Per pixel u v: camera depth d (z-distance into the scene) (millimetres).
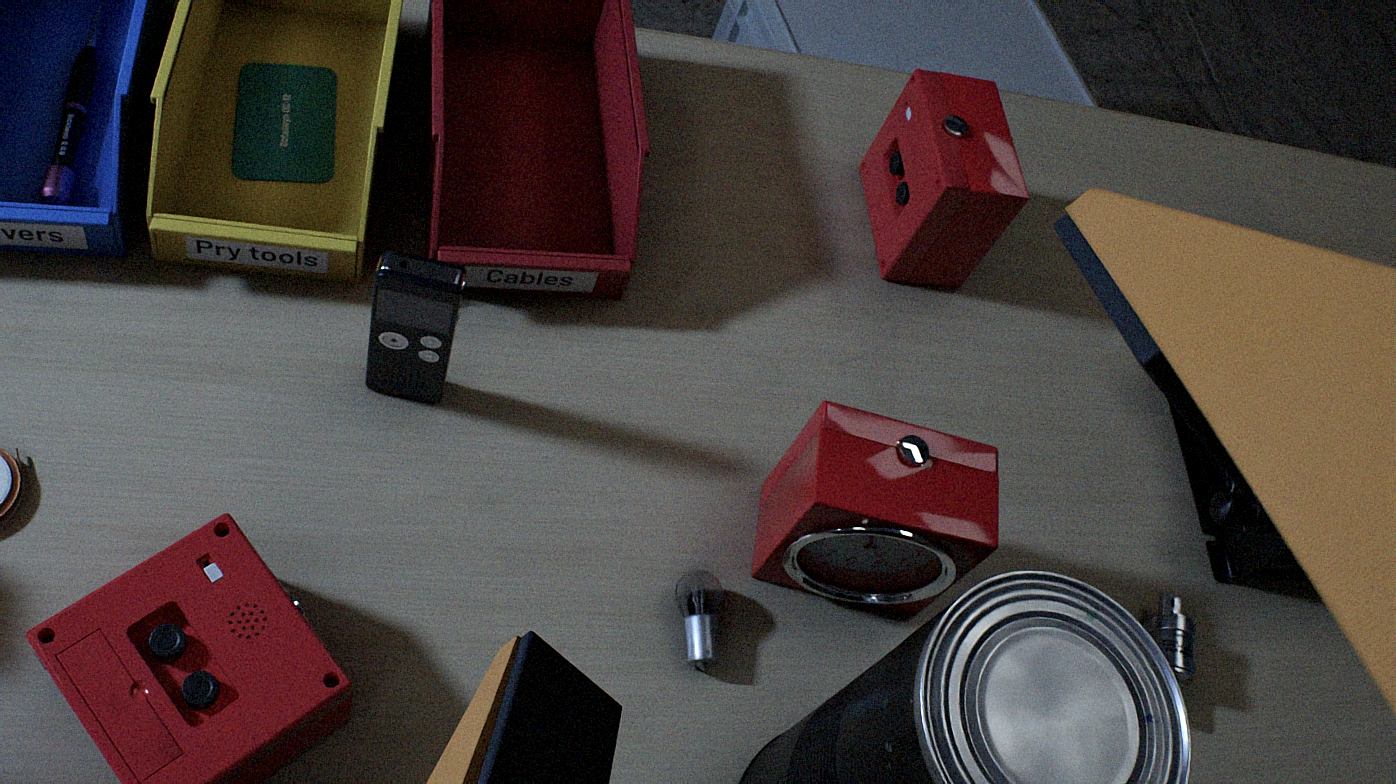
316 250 574
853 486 529
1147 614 652
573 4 706
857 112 786
